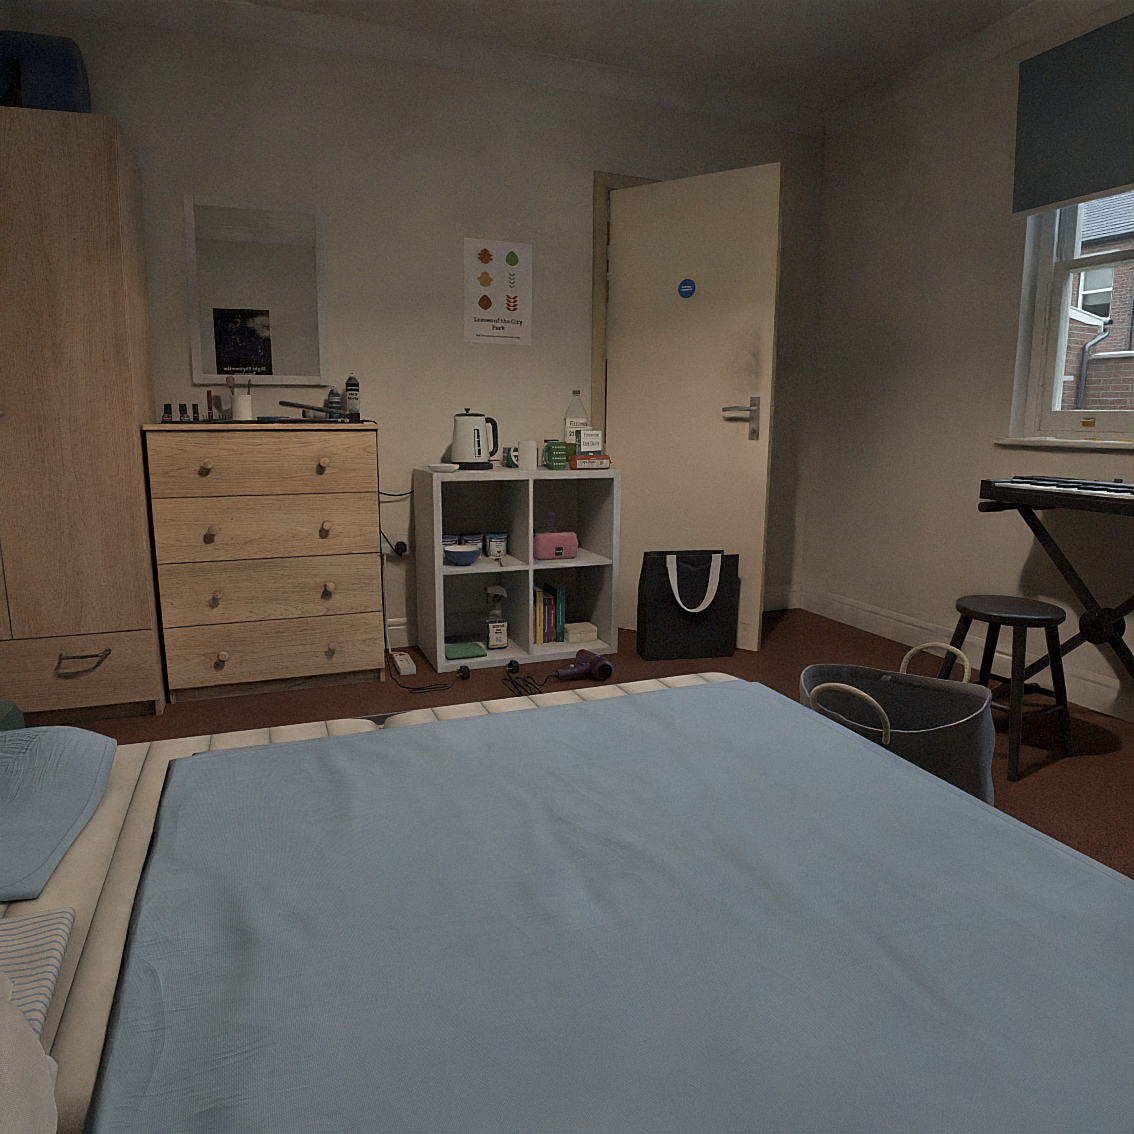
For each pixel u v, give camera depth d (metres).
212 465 2.445
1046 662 2.445
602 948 0.620
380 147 2.907
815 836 0.793
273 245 2.817
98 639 2.342
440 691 2.733
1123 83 2.276
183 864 0.730
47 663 2.298
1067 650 2.373
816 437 3.847
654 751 1.004
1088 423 2.625
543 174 3.159
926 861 0.742
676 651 3.119
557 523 3.458
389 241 2.982
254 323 2.841
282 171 2.796
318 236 2.863
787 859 0.751
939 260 3.062
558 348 3.316
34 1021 0.506
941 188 3.021
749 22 2.722
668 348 3.237
